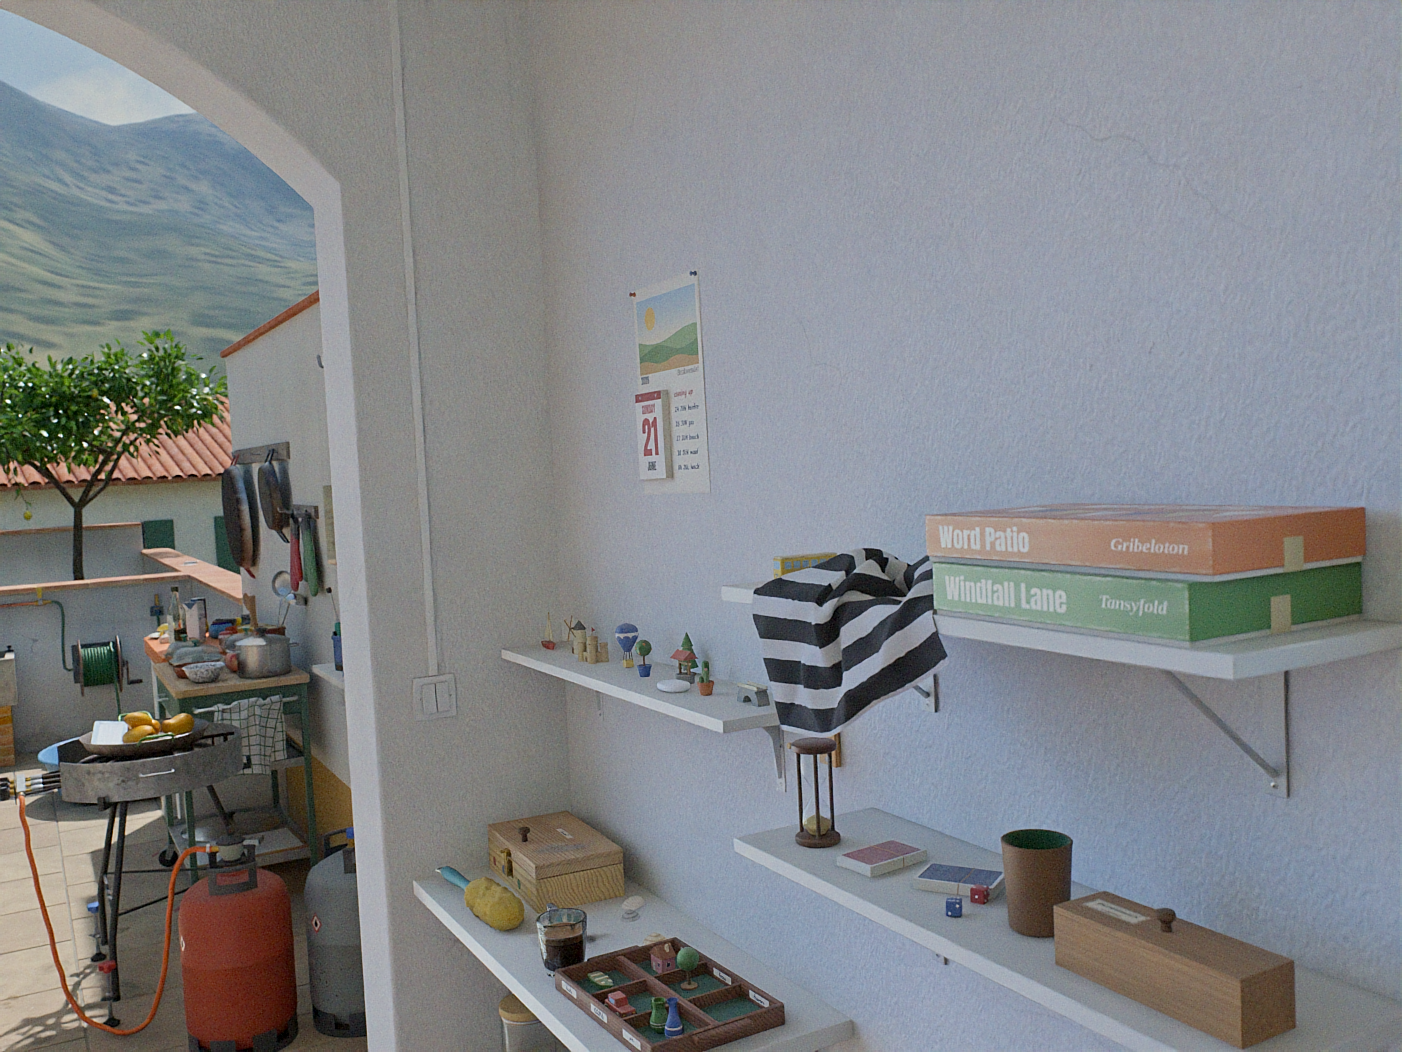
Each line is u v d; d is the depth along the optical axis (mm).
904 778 1627
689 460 2077
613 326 2300
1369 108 1021
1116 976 1089
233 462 6259
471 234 2504
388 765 2450
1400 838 1041
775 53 1773
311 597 4827
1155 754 1262
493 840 2466
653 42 2088
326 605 4602
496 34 2519
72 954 4300
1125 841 1304
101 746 3848
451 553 2501
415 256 2451
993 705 1468
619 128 2222
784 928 1917
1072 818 1369
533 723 2594
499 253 2533
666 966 1935
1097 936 1106
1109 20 1248
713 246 1962
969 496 1479
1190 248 1183
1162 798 1258
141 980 4048
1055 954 1153
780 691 1440
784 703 1439
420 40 2445
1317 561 1004
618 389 2300
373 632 2430
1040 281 1355
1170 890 1257
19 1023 3766
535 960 2032
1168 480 1224
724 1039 1709
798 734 1844
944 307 1495
